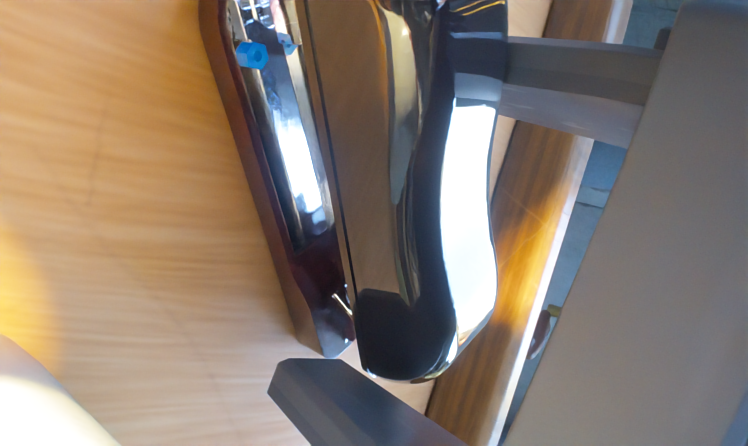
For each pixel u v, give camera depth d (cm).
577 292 6.7
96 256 10.1
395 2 7.4
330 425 10.8
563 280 65.9
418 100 8.1
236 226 12.3
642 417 5.9
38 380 7.4
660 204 6.2
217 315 12.5
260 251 12.9
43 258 9.4
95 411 10.8
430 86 8.0
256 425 14.3
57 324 9.8
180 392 12.3
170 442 12.4
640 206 6.4
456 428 19.9
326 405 11.2
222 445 13.6
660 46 8.5
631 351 6.2
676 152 6.2
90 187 9.7
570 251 60.2
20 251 9.0
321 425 11.0
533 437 6.7
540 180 19.4
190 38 10.4
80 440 6.1
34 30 8.3
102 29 9.1
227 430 13.6
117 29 9.3
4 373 6.7
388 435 10.6
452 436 11.7
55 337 9.9
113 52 9.4
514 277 19.4
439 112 8.3
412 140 8.5
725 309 5.6
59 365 10.0
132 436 11.6
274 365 14.3
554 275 66.2
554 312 63.1
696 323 5.8
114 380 11.0
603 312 6.4
